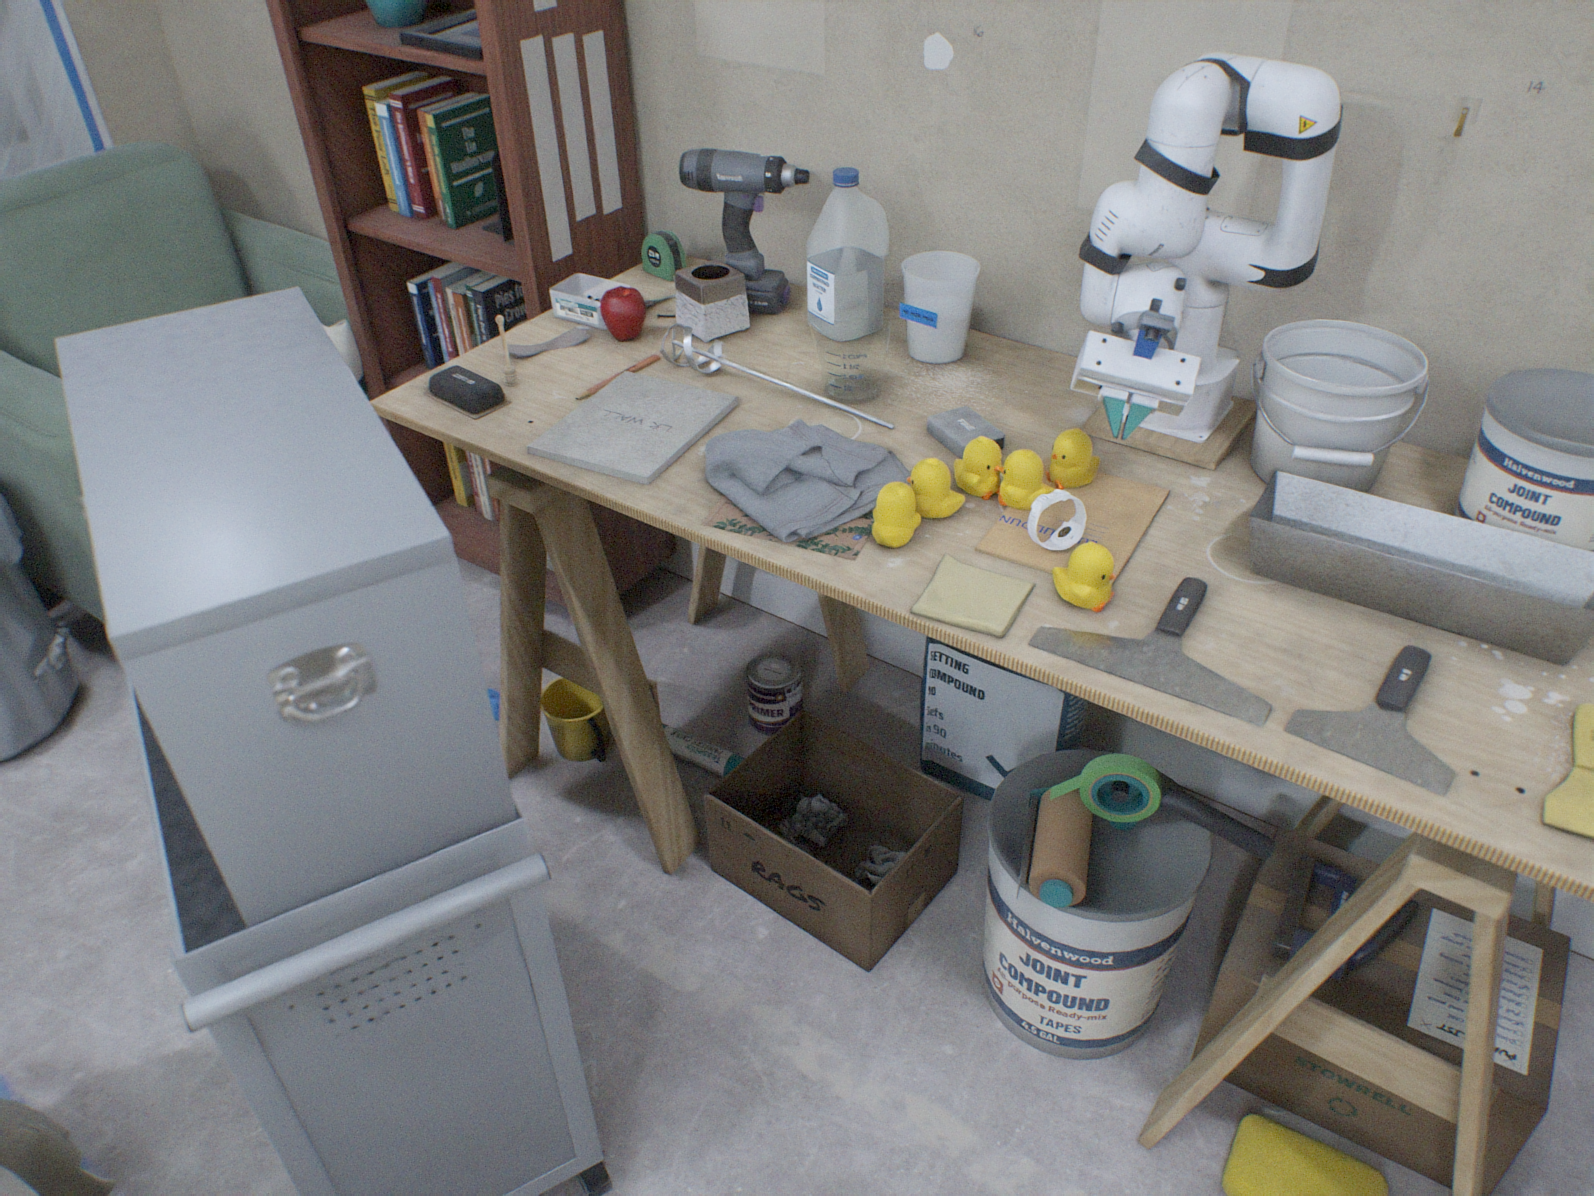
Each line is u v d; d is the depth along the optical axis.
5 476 2.317
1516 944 1.662
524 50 1.906
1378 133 1.506
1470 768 1.163
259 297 1.392
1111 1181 1.654
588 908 2.038
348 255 2.396
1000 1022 1.851
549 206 2.063
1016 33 1.703
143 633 0.911
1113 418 1.420
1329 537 1.432
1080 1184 1.651
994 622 1.348
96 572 2.311
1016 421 1.712
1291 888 1.711
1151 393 1.423
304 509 1.033
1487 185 1.467
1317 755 1.180
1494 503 1.407
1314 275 1.639
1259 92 1.334
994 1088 1.765
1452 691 1.249
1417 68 1.447
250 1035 1.169
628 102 2.135
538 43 1.924
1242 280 1.497
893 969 1.930
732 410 1.755
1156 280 1.439
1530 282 1.494
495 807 1.186
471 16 2.116
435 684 1.071
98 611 2.425
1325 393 1.439
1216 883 2.052
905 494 1.443
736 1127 1.726
